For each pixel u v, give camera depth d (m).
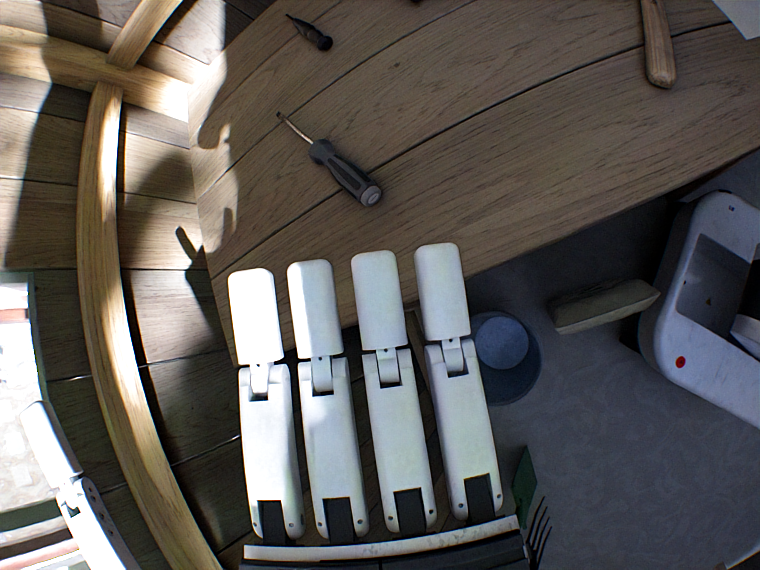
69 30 0.254
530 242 0.267
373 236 0.336
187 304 0.477
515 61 0.260
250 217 0.421
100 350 0.298
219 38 0.471
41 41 0.217
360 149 0.341
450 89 0.293
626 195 0.225
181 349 0.438
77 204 0.332
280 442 0.084
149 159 0.481
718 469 0.670
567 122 0.245
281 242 0.394
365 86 0.337
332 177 0.358
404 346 1.114
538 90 0.254
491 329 1.120
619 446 0.897
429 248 0.096
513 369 1.063
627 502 0.855
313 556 0.062
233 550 0.349
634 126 0.215
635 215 0.880
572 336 0.995
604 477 0.913
